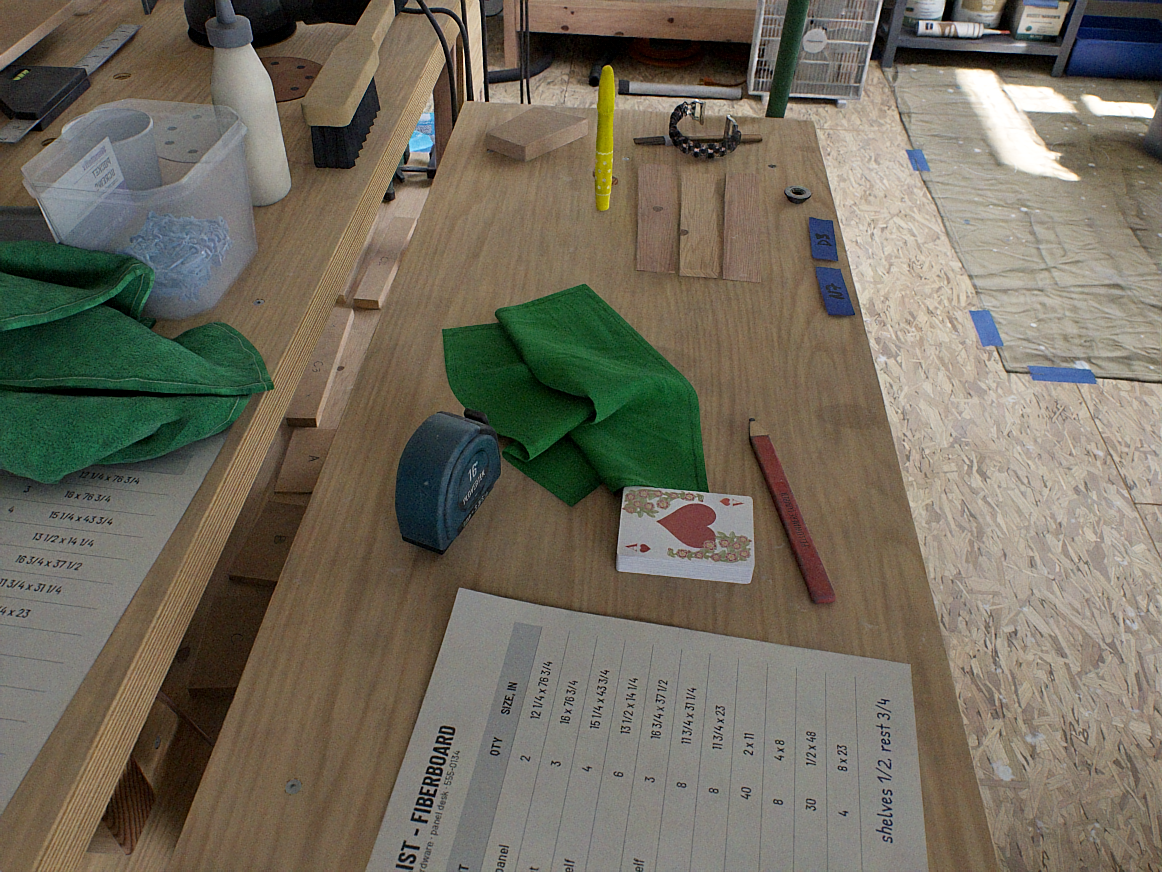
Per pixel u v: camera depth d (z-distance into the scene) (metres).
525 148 1.031
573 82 3.181
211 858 0.482
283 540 1.249
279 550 1.236
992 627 1.585
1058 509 1.789
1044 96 3.203
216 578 1.216
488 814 0.502
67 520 0.564
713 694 0.558
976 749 1.420
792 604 0.610
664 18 3.105
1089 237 2.526
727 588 0.618
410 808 0.503
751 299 0.861
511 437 0.699
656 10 3.091
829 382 0.776
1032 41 3.295
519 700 0.552
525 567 0.626
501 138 1.042
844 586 0.621
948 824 0.505
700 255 0.901
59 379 0.601
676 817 0.503
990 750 1.419
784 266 0.902
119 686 0.485
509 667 0.569
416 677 0.563
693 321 0.833
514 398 0.749
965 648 1.553
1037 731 1.445
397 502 0.613
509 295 0.855
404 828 0.495
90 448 0.577
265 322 0.715
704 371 0.782
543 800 0.508
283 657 0.570
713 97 3.104
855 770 0.526
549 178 1.017
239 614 1.153
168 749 0.661
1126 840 1.323
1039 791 1.373
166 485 0.587
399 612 0.597
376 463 0.693
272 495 1.325
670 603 0.608
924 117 3.052
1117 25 3.438
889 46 3.292
